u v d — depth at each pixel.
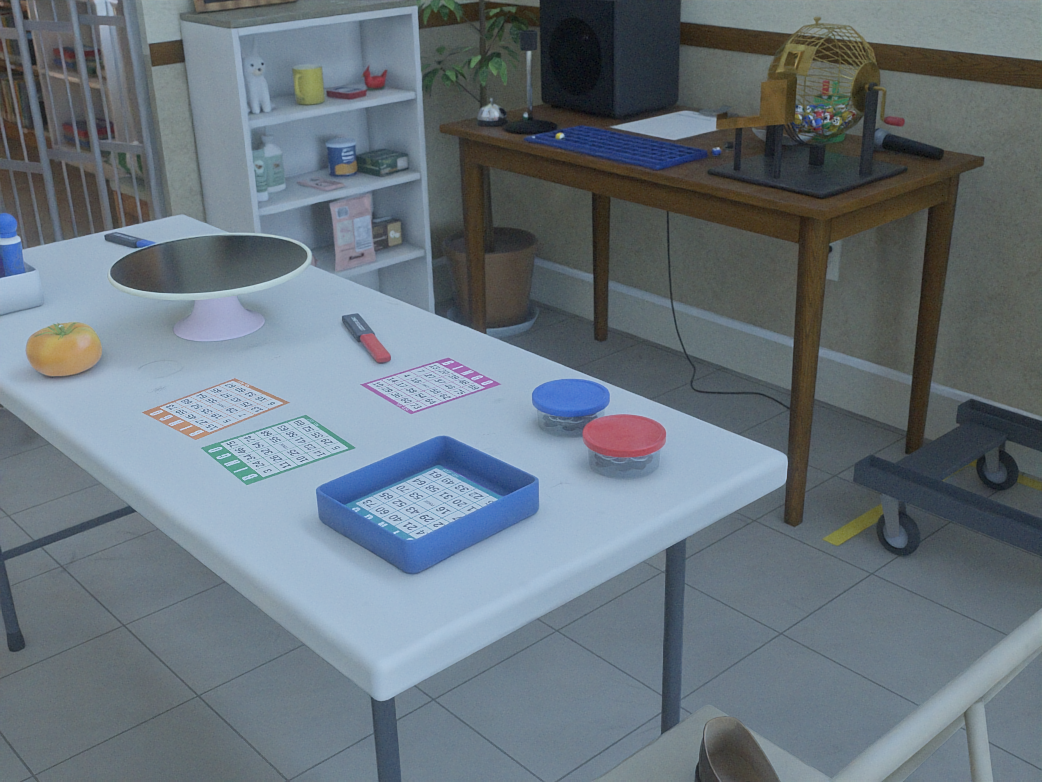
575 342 3.764
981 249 2.856
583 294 3.929
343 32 3.564
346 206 3.455
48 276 2.119
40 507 2.896
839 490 2.871
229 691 2.243
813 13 3.011
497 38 3.901
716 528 2.727
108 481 1.472
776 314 3.373
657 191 2.729
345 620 1.151
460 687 2.236
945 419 3.049
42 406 1.618
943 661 2.269
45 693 2.251
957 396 3.000
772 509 2.798
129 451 1.489
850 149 2.820
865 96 2.511
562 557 1.242
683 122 3.121
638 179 2.762
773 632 2.365
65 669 2.316
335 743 2.105
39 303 1.973
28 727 2.165
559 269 3.975
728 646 2.328
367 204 3.498
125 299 1.999
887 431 3.147
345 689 2.239
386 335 1.821
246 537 1.295
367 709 2.186
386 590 1.196
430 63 3.834
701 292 3.559
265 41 3.406
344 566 1.238
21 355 1.786
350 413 1.573
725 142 2.903
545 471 1.414
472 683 2.246
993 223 2.815
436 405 1.588
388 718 1.255
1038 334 2.811
